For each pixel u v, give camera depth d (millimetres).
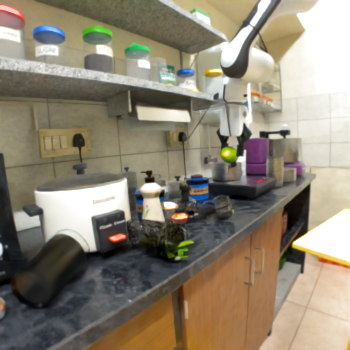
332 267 1710
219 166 1078
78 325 286
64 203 453
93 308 324
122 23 884
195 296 516
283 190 1068
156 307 419
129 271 436
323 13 1651
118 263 470
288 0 450
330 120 1787
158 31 984
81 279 407
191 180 970
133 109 791
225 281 624
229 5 1444
